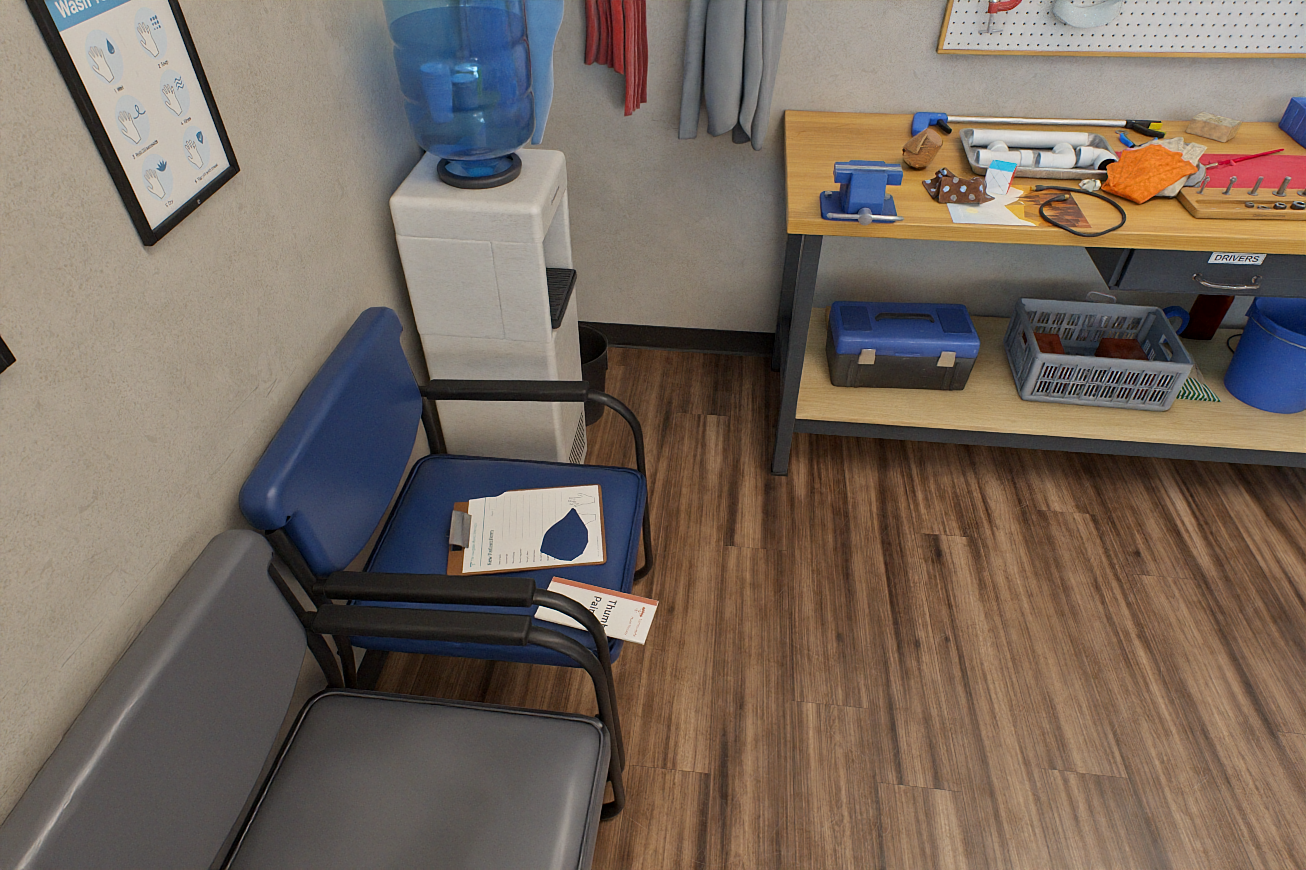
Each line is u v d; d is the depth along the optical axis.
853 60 2.280
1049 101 2.300
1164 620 2.106
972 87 2.295
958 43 2.221
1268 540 2.309
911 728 1.878
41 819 0.900
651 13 2.255
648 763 1.814
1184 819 1.735
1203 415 2.328
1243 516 2.376
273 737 1.252
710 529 2.330
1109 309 2.460
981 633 2.071
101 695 1.006
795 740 1.855
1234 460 2.290
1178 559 2.256
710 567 2.227
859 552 2.268
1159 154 1.934
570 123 2.478
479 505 1.751
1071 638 2.063
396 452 1.667
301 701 1.627
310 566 1.410
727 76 2.141
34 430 0.958
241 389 1.348
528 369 1.984
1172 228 1.830
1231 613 2.124
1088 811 1.744
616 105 2.428
